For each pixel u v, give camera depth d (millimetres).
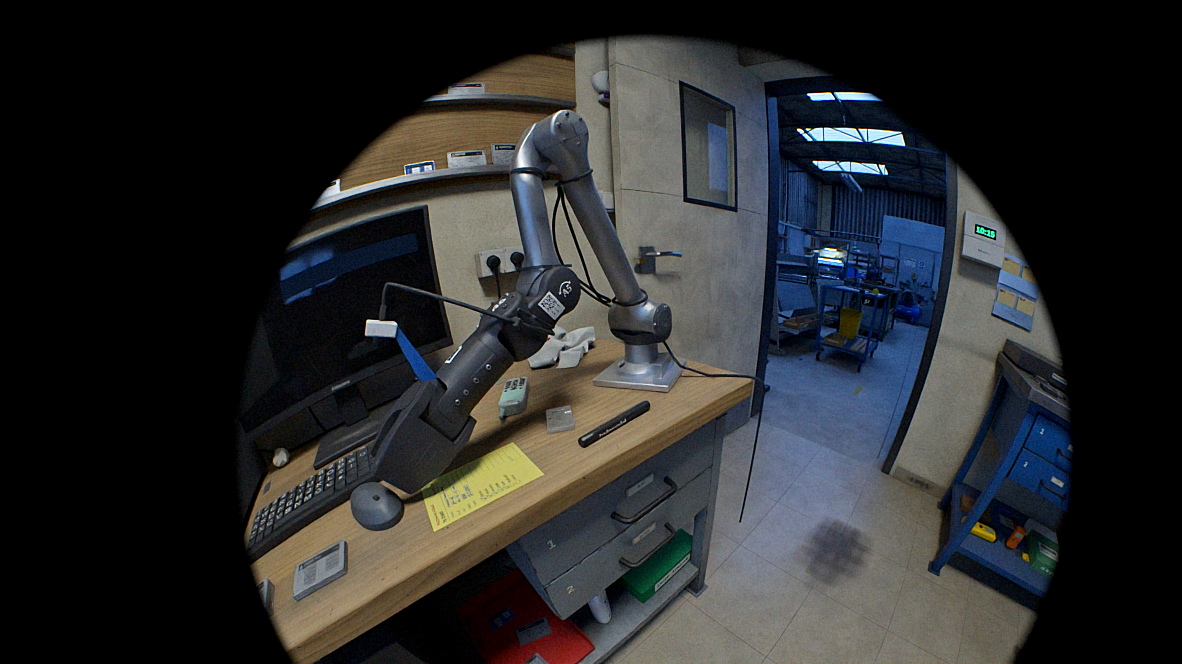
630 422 474
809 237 8690
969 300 856
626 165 763
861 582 998
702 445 634
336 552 245
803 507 1355
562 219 831
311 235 353
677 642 893
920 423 1266
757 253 1374
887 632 812
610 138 773
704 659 840
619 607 846
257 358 278
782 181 6784
